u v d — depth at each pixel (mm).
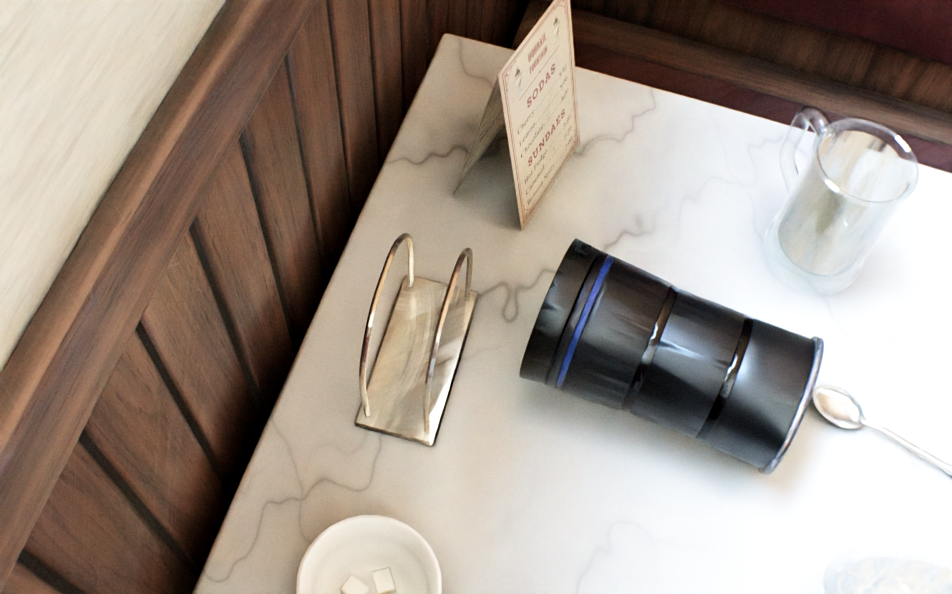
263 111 594
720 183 834
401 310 760
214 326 619
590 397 685
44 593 483
